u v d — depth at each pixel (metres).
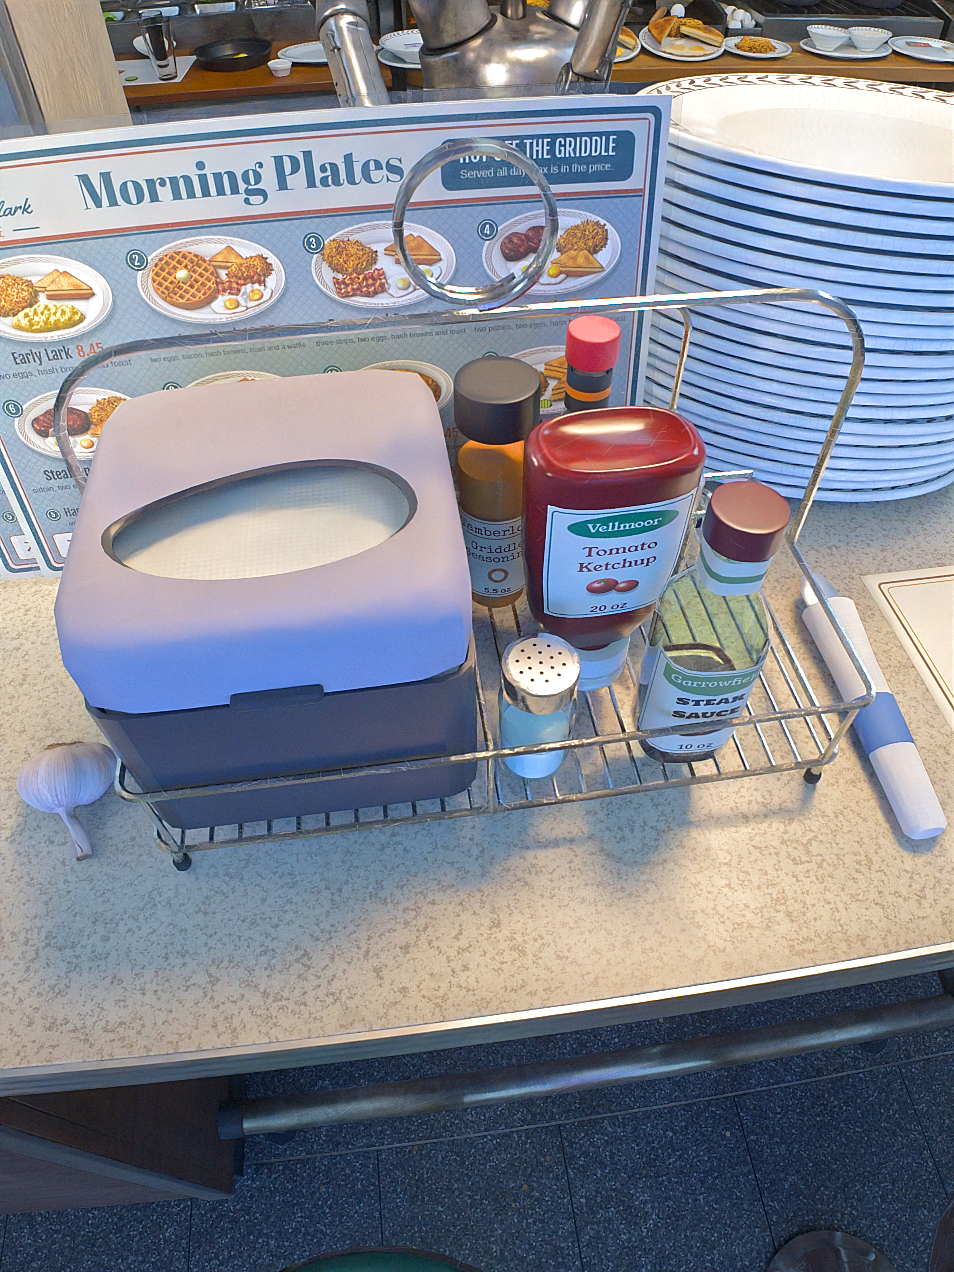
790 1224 1.197
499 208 0.435
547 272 0.461
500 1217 1.212
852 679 0.513
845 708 0.414
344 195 0.419
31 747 0.510
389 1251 0.602
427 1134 1.289
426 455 0.377
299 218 0.424
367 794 0.421
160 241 0.420
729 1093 1.322
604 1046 1.375
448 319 0.347
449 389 0.500
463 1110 1.312
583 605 0.425
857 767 0.497
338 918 0.439
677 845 0.465
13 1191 0.919
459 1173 1.252
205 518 0.381
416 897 0.447
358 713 0.363
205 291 0.441
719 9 2.319
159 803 0.403
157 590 0.323
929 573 0.604
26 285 0.424
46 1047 0.394
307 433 0.389
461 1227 1.204
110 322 0.444
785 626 0.571
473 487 0.452
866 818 0.474
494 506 0.458
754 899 0.444
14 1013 0.405
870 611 0.580
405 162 0.413
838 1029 1.075
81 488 0.385
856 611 0.547
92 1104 0.749
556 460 0.365
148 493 0.362
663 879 0.452
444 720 0.378
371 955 0.426
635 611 0.440
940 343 0.525
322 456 0.377
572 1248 1.184
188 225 0.418
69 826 0.457
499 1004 0.409
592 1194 1.231
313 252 0.436
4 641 0.568
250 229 0.424
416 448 0.380
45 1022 0.402
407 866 0.459
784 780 0.492
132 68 2.230
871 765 0.498
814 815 0.476
